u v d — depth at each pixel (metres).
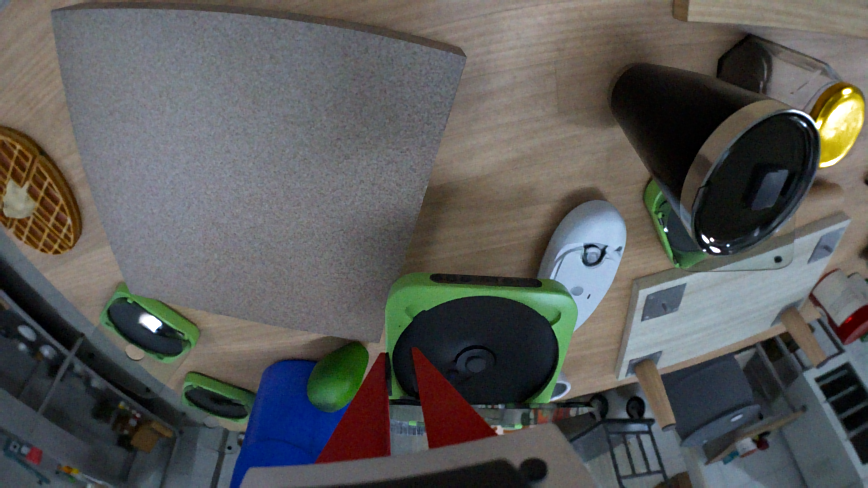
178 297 0.347
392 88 0.214
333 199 0.269
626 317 0.434
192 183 0.255
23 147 0.237
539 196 0.310
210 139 0.231
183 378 0.553
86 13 0.159
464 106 0.257
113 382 2.566
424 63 0.203
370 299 0.345
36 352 1.796
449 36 0.223
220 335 0.455
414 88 0.214
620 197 0.309
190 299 0.349
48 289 1.721
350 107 0.222
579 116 0.259
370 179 0.258
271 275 0.323
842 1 0.144
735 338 0.464
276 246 0.299
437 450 0.077
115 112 0.210
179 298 0.348
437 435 0.113
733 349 0.525
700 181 0.134
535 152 0.282
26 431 1.382
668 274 0.370
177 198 0.264
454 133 0.272
